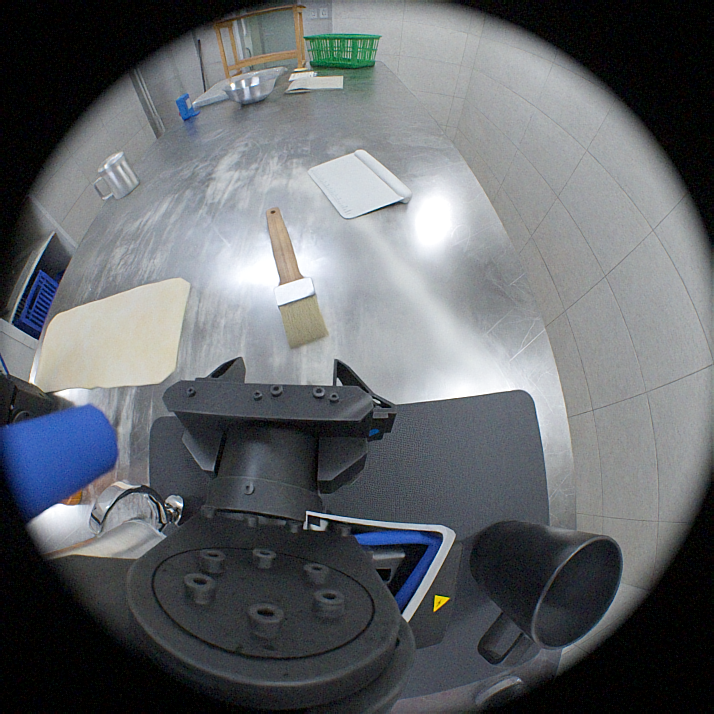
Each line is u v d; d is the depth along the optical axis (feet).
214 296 0.890
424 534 0.297
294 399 0.418
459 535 0.636
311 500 0.389
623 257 1.967
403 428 0.742
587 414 2.793
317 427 0.465
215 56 4.228
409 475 0.698
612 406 2.344
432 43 2.975
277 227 0.955
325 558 0.198
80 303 0.893
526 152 3.138
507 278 0.947
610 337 2.368
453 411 0.760
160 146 1.468
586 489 2.624
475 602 0.554
